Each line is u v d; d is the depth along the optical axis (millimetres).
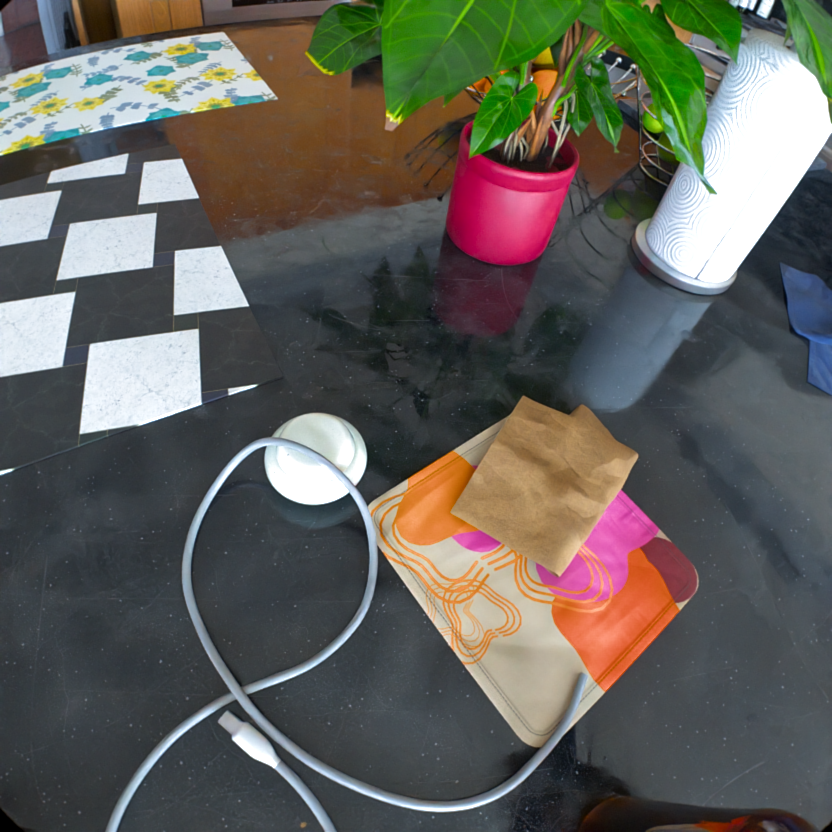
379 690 326
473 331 529
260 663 325
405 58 299
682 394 515
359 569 371
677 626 373
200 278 522
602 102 464
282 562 367
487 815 289
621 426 480
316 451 367
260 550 370
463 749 310
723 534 425
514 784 296
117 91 760
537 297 574
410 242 603
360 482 412
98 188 596
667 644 365
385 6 296
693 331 577
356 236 597
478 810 290
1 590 323
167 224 568
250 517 383
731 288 640
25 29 2695
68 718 286
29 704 286
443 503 409
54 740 277
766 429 503
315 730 307
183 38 919
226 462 407
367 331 510
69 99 735
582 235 660
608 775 309
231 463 385
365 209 631
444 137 770
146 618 331
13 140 652
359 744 305
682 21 409
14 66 818
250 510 386
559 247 636
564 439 444
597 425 464
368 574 370
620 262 636
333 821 278
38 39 2557
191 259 538
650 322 575
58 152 641
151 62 838
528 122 509
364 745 305
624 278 617
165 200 594
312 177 660
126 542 358
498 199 528
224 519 379
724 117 488
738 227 545
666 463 462
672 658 359
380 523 392
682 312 594
